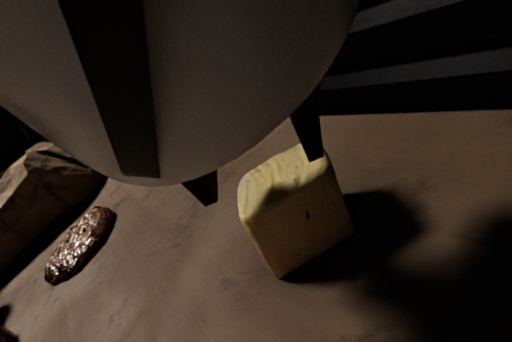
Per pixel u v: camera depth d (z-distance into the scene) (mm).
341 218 109
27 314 302
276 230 108
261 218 105
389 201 116
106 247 276
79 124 52
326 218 107
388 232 109
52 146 431
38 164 392
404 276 96
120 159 57
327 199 103
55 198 404
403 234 105
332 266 115
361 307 99
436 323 83
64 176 401
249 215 105
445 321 82
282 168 109
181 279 172
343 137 157
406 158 123
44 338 241
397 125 138
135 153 55
